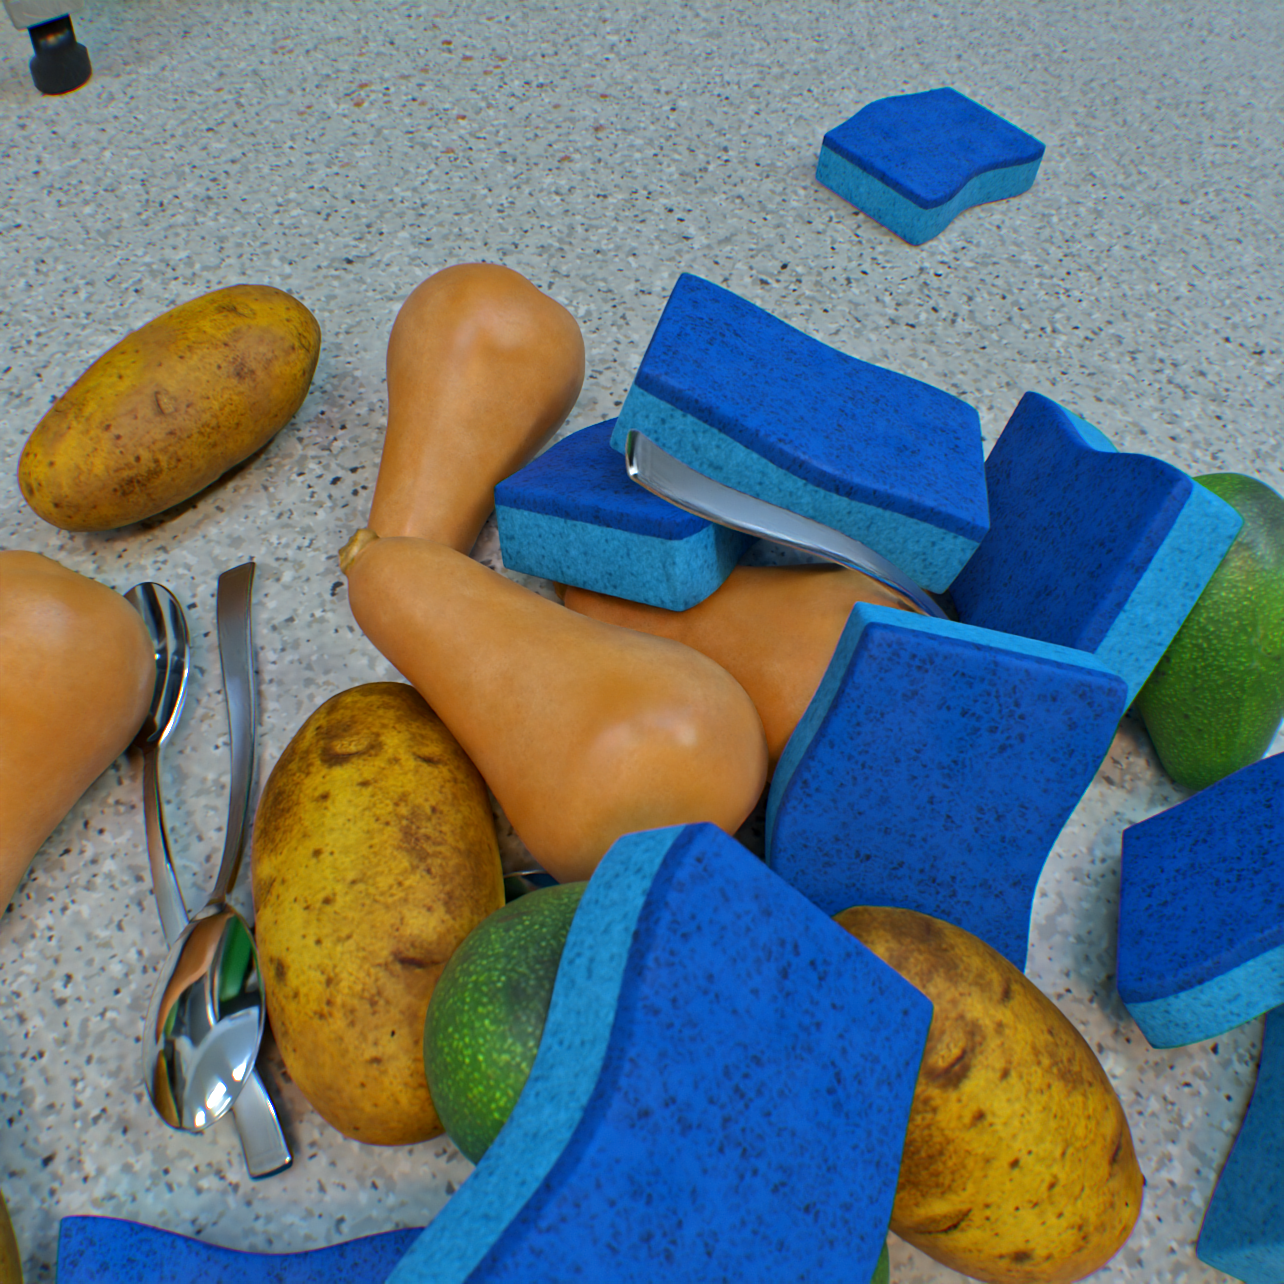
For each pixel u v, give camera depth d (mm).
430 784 261
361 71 541
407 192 478
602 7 597
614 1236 146
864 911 228
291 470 380
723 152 511
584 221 471
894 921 226
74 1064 263
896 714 244
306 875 245
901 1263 248
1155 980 249
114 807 305
